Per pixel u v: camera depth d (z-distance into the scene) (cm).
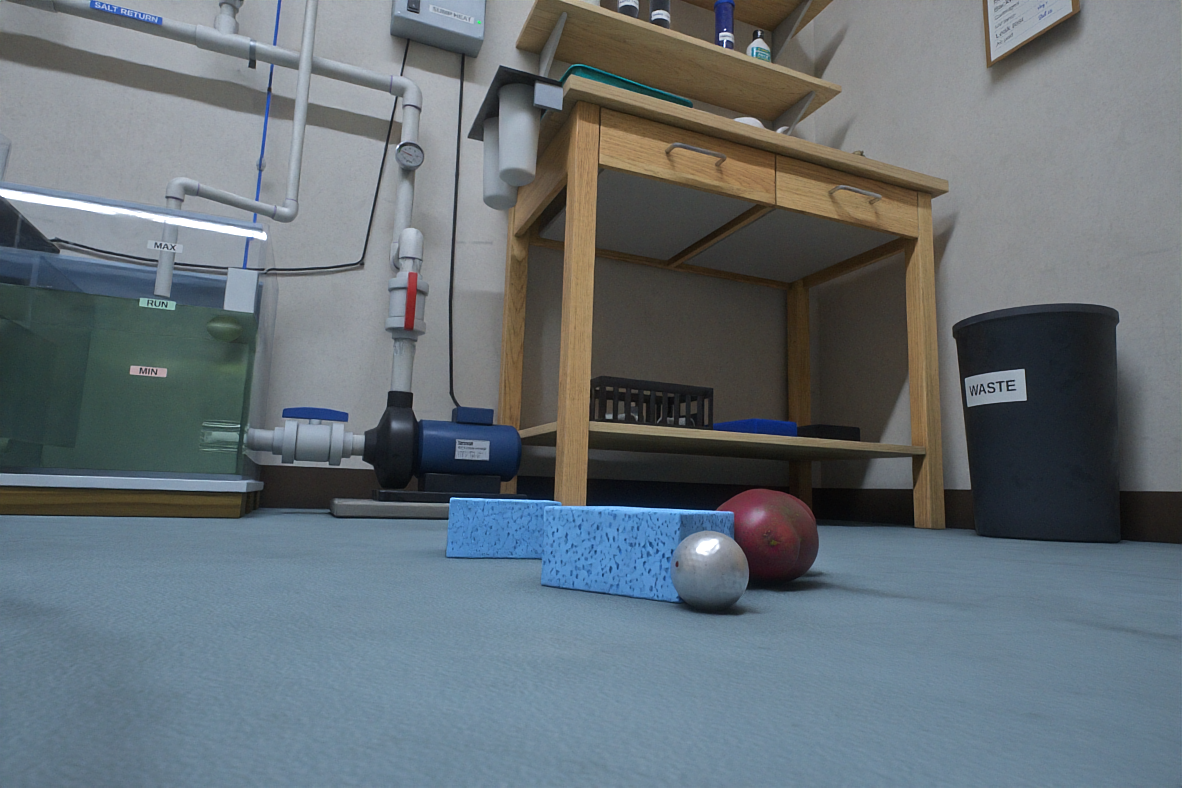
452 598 37.8
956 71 187.3
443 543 74.8
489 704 19.4
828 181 165.6
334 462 134.3
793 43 242.1
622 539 41.1
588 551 42.3
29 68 151.6
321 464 164.7
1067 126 157.3
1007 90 172.4
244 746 15.7
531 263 192.5
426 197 183.1
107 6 149.5
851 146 223.2
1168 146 137.8
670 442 155.6
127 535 71.6
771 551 44.9
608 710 19.2
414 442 134.9
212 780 13.9
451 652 25.4
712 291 215.3
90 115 155.1
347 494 165.8
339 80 170.3
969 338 139.5
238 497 111.1
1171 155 137.2
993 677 24.3
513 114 140.5
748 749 16.6
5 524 81.3
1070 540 123.6
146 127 159.2
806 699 20.9
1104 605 43.6
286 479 161.0
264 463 159.9
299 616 31.3
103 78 157.0
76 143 153.3
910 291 176.4
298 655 24.2
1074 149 155.4
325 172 173.7
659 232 179.6
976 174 178.6
